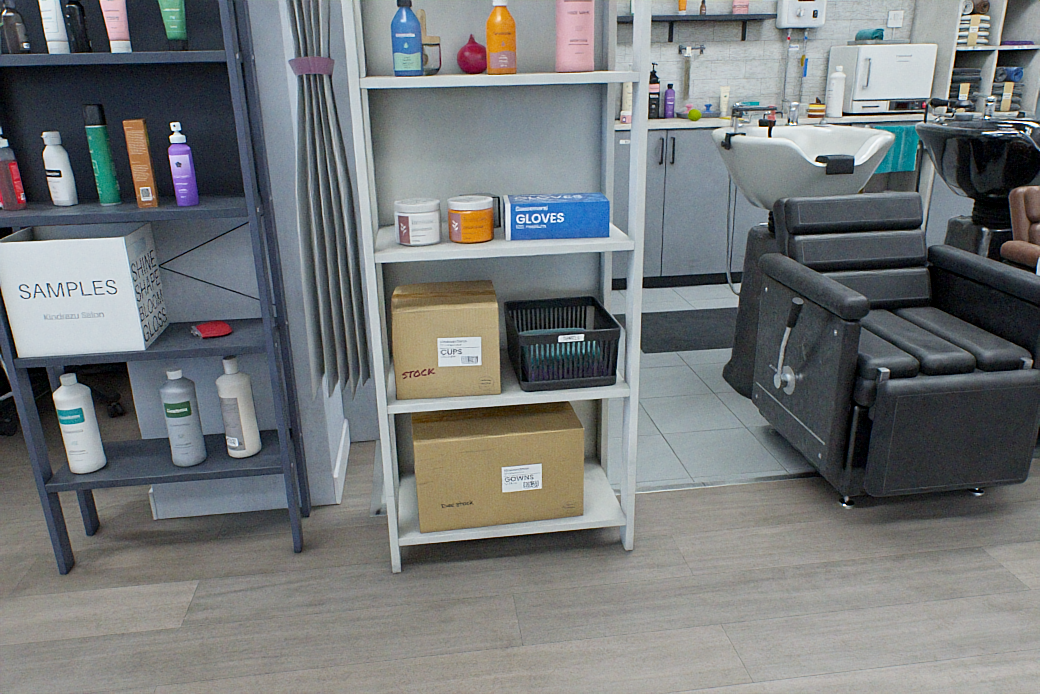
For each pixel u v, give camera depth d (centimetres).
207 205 177.7
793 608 180.9
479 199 177.8
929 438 200.5
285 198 197.5
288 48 192.1
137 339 182.2
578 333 182.7
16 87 180.6
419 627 177.4
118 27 164.9
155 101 185.5
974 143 270.4
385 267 204.3
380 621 179.6
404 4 160.4
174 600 188.2
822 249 240.1
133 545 210.5
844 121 415.2
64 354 181.2
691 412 283.0
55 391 190.2
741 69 440.8
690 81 439.3
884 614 178.3
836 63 434.1
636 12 163.2
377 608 183.9
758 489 231.3
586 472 222.7
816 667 163.2
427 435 191.0
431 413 203.0
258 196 188.9
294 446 213.9
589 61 172.2
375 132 192.8
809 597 184.5
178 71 184.0
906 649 167.6
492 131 196.4
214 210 173.8
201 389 211.3
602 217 178.5
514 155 199.1
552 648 170.1
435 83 158.8
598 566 197.5
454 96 192.4
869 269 243.0
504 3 163.0
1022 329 212.5
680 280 441.2
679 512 220.4
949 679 159.3
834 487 220.3
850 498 225.5
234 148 191.3
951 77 424.0
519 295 211.7
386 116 191.9
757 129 294.6
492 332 180.6
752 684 159.1
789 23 425.5
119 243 174.6
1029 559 196.6
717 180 418.1
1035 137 300.4
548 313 209.6
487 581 192.7
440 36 187.4
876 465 202.3
